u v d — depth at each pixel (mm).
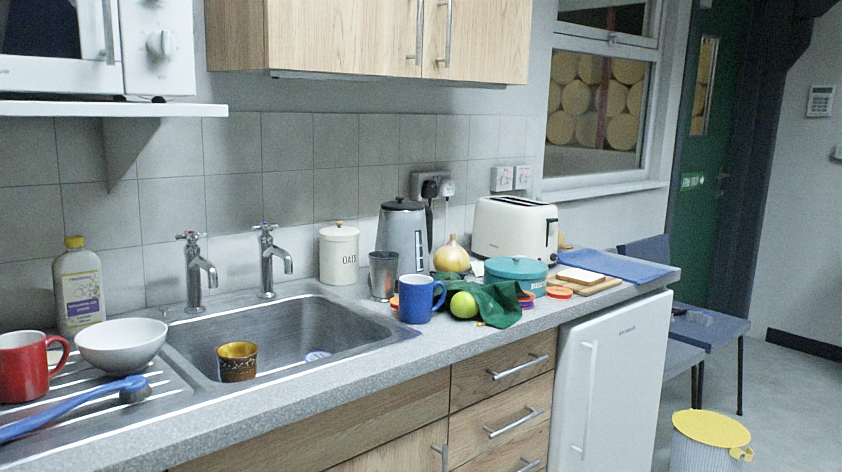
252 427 935
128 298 1351
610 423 1742
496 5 1543
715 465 2110
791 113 3475
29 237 1202
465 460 1380
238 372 1264
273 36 1157
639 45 2697
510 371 1361
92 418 917
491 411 1412
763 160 3571
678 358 2275
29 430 856
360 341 1387
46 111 847
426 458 1287
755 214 3640
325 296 1496
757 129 3575
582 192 2448
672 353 2320
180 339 1303
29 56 840
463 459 1374
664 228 3056
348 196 1703
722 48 3342
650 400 1897
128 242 1329
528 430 1534
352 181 1703
